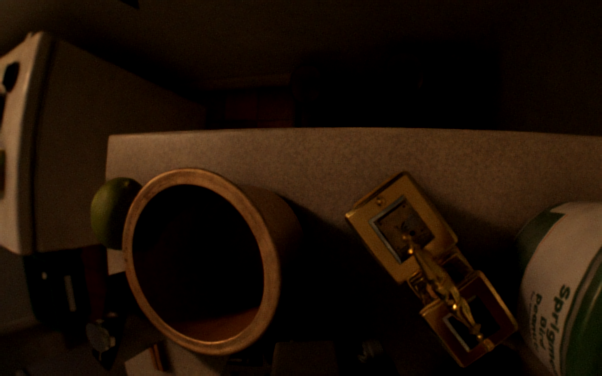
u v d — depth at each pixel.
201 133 0.268
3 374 0.669
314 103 0.913
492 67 0.850
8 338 0.820
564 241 0.160
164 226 0.200
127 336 0.170
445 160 0.243
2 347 0.747
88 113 0.606
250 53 0.927
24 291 1.028
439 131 0.245
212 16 0.682
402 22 0.731
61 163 0.525
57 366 0.858
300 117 1.197
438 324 0.158
